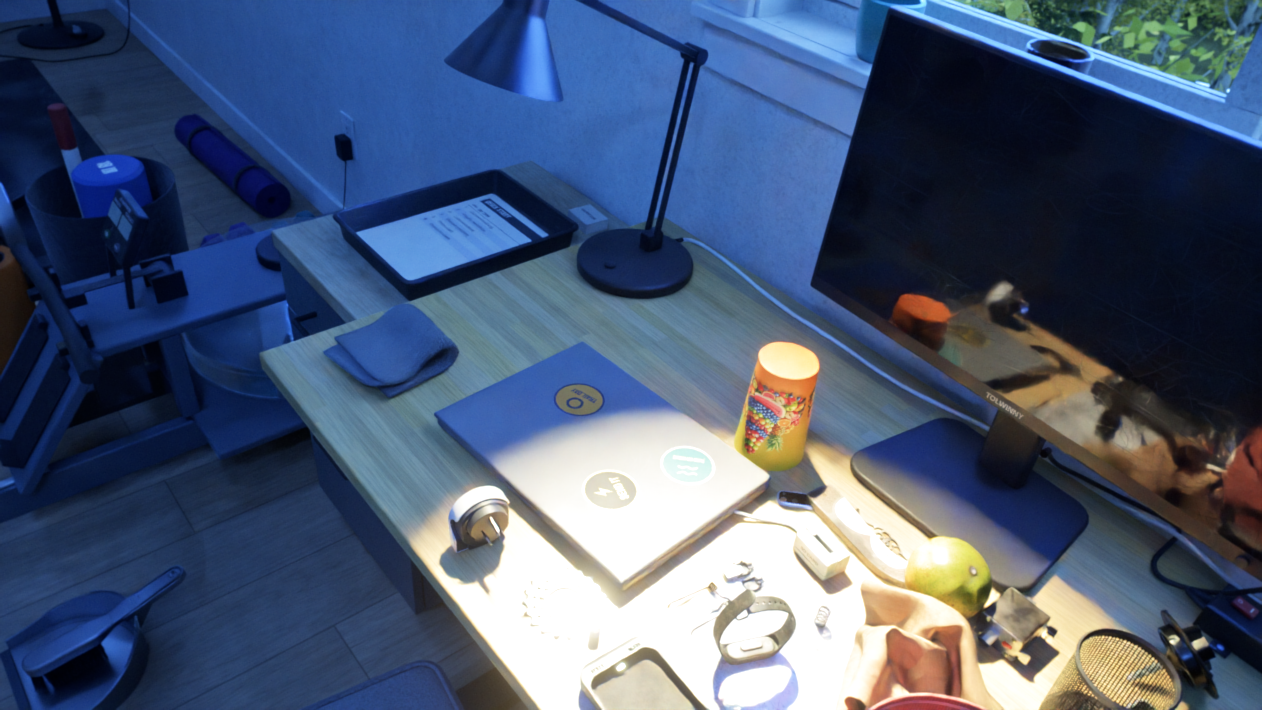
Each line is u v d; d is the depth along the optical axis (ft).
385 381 3.475
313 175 9.344
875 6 3.644
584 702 2.587
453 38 6.290
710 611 2.867
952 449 3.504
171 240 7.056
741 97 4.410
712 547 3.076
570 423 3.400
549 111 5.699
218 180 9.788
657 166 5.074
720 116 4.563
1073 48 3.453
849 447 3.523
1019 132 2.762
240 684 5.200
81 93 11.264
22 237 7.840
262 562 5.884
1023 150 2.767
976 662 2.572
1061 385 2.875
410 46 6.806
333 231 5.051
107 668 5.203
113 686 4.944
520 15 3.166
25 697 5.022
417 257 4.855
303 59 8.499
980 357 3.080
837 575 3.021
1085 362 2.793
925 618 2.651
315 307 4.912
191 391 6.115
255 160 10.209
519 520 3.106
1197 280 2.478
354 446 3.325
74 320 5.533
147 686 5.145
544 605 2.831
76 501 6.162
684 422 3.453
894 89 3.063
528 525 3.091
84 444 6.584
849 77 3.763
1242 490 2.530
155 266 5.975
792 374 3.177
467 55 3.167
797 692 2.663
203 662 5.291
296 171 9.565
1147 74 3.281
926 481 3.353
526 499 3.122
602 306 4.149
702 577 2.973
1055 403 2.908
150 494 6.261
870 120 3.172
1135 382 2.687
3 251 6.518
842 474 3.402
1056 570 3.108
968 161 2.921
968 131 2.893
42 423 5.616
